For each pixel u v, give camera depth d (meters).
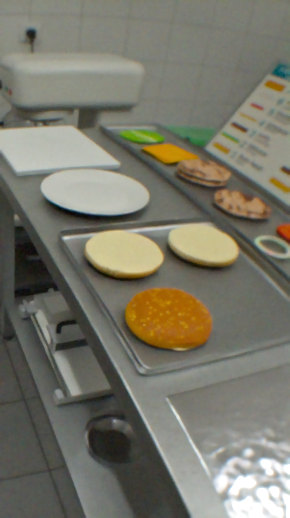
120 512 0.897
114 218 0.641
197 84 1.517
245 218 0.647
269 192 0.732
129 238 0.561
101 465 0.990
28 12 1.174
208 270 0.542
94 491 0.941
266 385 0.403
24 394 1.408
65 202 0.662
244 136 0.777
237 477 0.332
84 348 1.177
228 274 0.536
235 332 0.458
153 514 0.888
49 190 0.684
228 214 0.655
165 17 1.239
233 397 0.395
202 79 1.497
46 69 0.974
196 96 1.570
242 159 0.782
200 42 1.342
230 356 0.434
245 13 1.230
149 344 0.448
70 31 1.258
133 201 0.665
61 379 1.101
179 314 0.444
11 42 1.266
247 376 0.413
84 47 1.322
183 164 0.744
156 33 1.297
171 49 1.363
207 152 0.867
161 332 0.433
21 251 1.775
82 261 0.557
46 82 1.003
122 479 0.959
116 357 0.439
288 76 0.670
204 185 0.723
